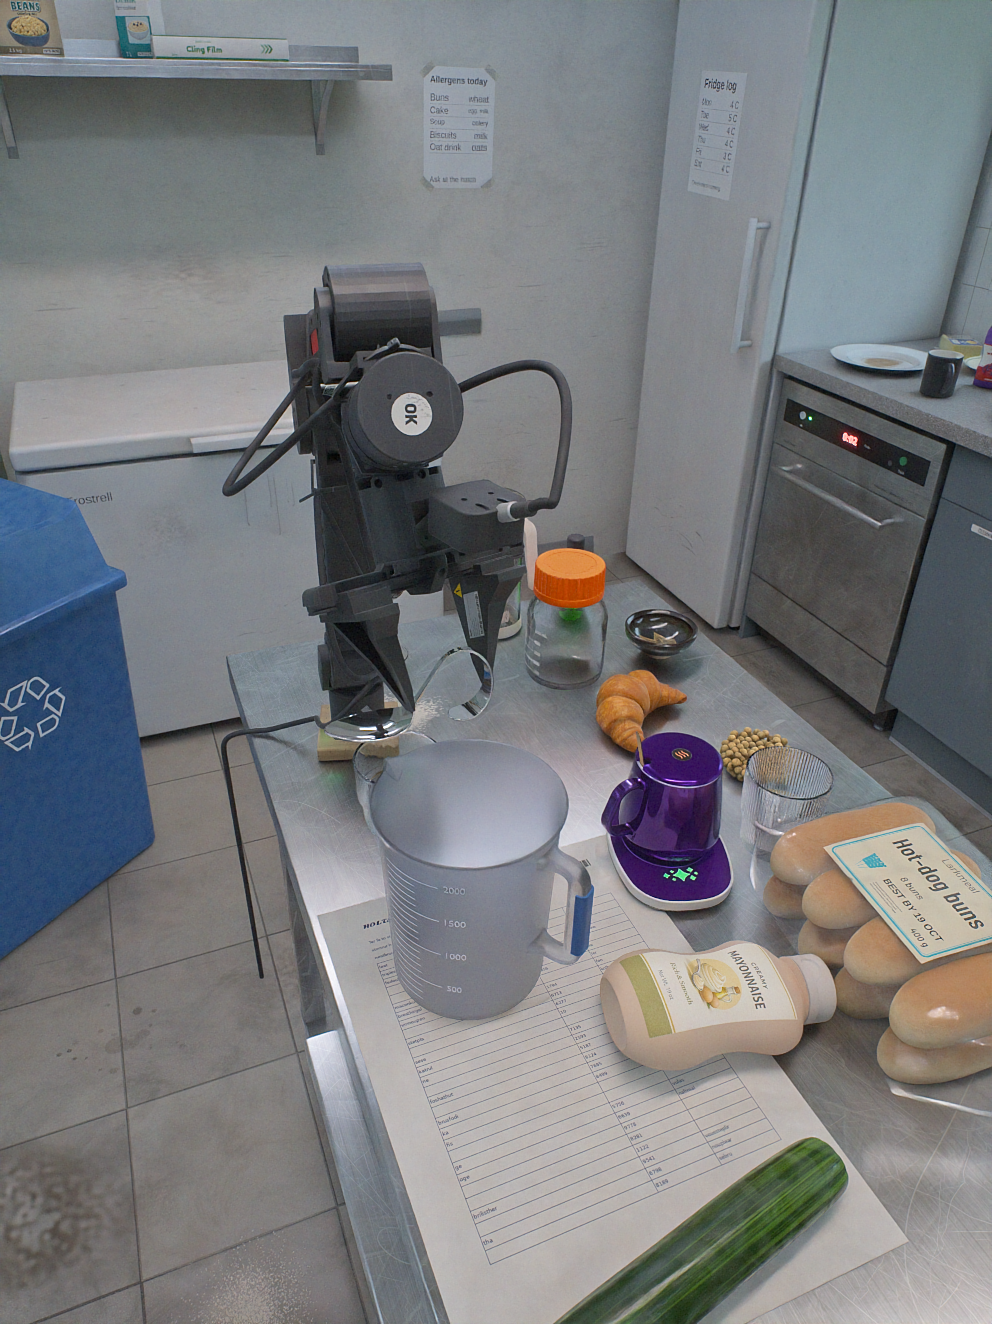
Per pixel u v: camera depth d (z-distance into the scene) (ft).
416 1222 2.058
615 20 8.766
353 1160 2.340
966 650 7.299
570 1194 2.111
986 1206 2.105
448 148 8.756
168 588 7.631
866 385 7.663
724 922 2.803
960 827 7.569
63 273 8.088
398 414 1.751
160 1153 5.197
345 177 8.554
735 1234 1.894
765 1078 2.364
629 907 2.844
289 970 6.268
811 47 7.257
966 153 8.247
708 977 2.383
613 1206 2.090
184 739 8.415
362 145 8.478
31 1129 5.304
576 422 10.708
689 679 3.934
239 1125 5.342
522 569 2.123
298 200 8.501
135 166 7.905
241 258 8.558
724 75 8.190
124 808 6.828
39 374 8.400
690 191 8.943
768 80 7.708
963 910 2.451
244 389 7.996
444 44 8.329
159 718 8.182
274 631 8.189
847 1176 2.066
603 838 3.101
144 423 7.189
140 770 6.848
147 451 7.028
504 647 4.132
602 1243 2.024
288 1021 5.931
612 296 10.116
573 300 9.970
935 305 8.942
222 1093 5.507
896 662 8.016
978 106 8.062
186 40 7.055
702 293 9.067
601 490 11.295
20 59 6.513
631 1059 2.404
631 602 4.504
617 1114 2.276
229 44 7.180
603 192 9.522
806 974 2.430
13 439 6.844
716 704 3.780
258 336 8.946
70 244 8.003
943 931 2.395
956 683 7.453
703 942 2.737
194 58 7.129
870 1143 2.226
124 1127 5.322
